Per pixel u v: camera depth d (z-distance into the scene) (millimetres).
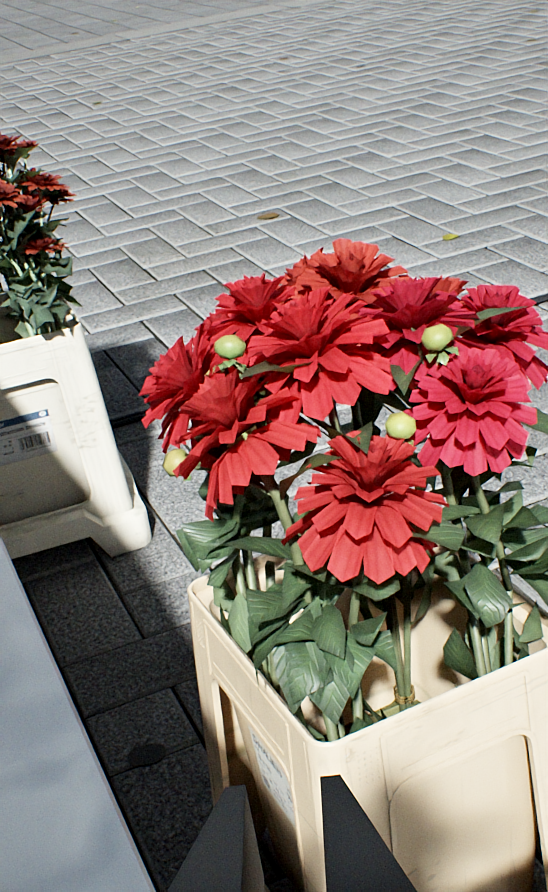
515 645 906
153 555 1650
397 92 4216
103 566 1651
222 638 901
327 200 3110
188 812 1202
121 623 1513
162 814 1204
